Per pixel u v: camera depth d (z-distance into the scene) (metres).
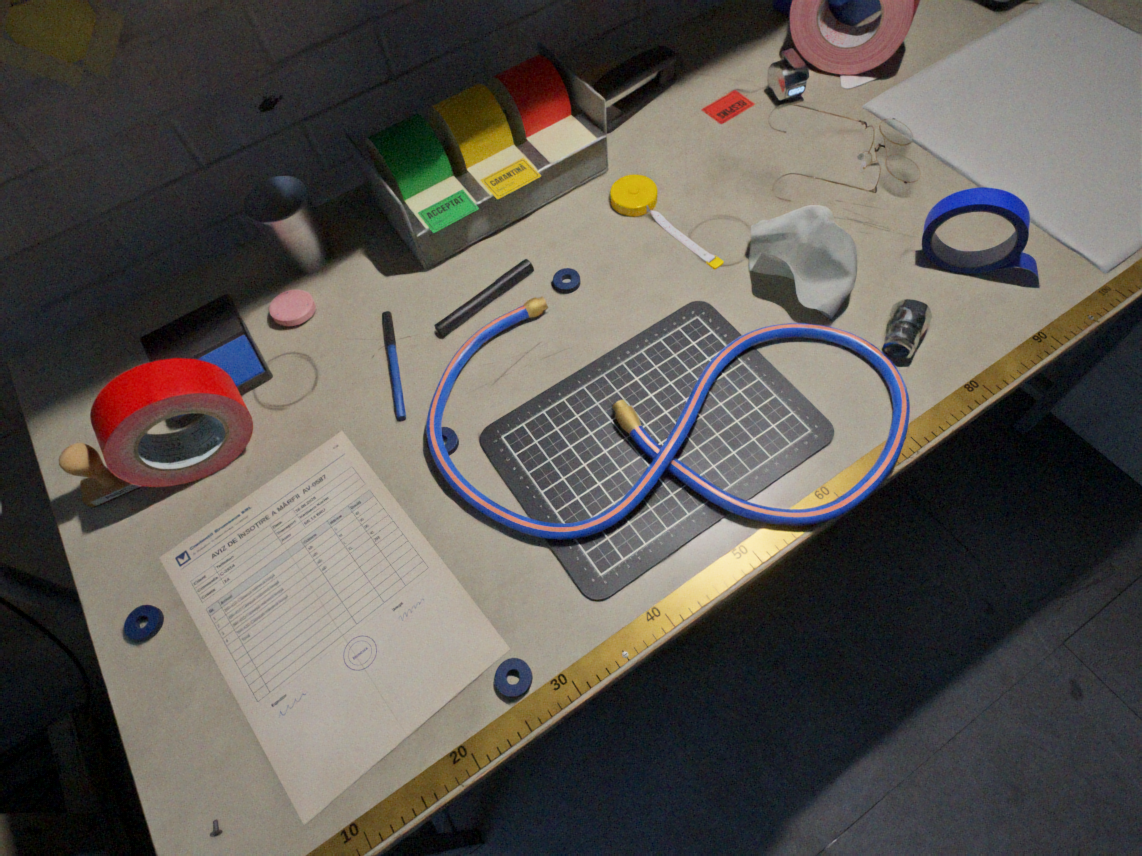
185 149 0.812
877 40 0.886
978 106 0.890
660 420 0.709
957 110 0.890
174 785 0.582
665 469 0.658
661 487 0.673
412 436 0.726
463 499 0.687
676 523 0.655
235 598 0.655
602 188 0.879
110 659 0.638
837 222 0.821
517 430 0.716
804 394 0.714
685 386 0.726
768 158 0.881
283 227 0.771
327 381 0.768
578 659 0.606
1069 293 0.748
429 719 0.592
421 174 0.795
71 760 1.374
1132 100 0.874
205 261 0.927
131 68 0.724
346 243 0.867
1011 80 0.908
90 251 0.834
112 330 0.828
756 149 0.891
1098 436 1.590
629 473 0.683
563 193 0.872
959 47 0.954
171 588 0.666
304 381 0.771
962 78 0.918
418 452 0.717
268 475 0.717
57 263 0.823
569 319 0.784
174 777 0.585
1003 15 0.979
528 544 0.660
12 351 0.868
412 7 0.842
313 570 0.663
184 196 0.850
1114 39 0.931
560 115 0.846
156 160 0.802
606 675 0.596
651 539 0.649
